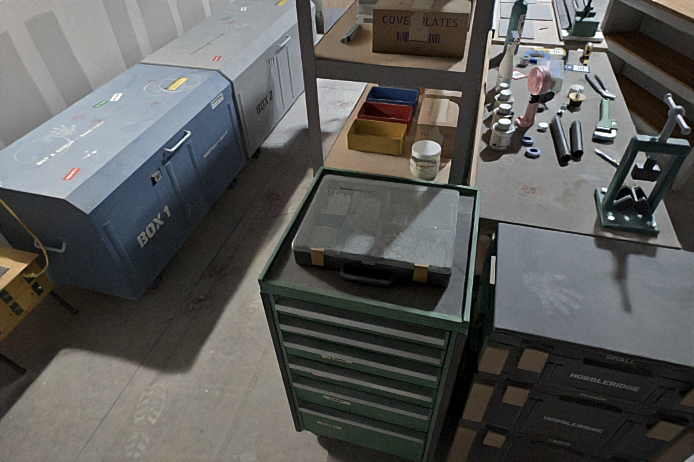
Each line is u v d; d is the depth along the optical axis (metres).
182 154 2.269
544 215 1.347
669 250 1.144
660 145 1.164
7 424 1.773
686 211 2.620
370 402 1.231
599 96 1.913
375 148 1.488
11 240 2.052
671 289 1.049
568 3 2.748
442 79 1.087
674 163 1.189
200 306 2.189
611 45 3.142
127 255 1.990
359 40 1.237
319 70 1.159
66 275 2.138
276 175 2.999
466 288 0.985
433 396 1.157
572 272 1.097
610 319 0.991
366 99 1.673
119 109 2.241
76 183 1.774
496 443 1.299
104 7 2.520
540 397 1.117
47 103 2.276
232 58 2.710
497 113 1.672
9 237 2.038
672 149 1.161
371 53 1.164
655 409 1.026
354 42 1.227
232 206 2.764
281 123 3.526
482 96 1.789
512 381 1.088
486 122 1.772
